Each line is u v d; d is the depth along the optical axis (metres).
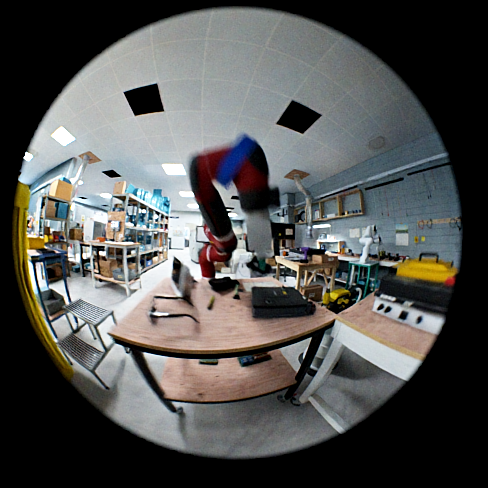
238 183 0.298
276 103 1.256
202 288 0.673
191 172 0.285
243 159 0.261
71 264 1.547
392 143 0.952
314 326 0.322
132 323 0.270
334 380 0.392
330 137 1.671
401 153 0.883
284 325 0.355
